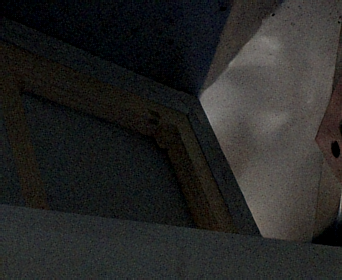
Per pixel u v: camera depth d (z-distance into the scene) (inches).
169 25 18.95
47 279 2.53
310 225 28.43
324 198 27.44
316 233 29.13
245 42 20.22
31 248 2.67
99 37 18.53
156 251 2.76
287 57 21.17
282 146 24.19
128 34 18.75
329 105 23.24
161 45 19.36
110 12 18.07
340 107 22.67
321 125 23.88
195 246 2.83
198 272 2.68
